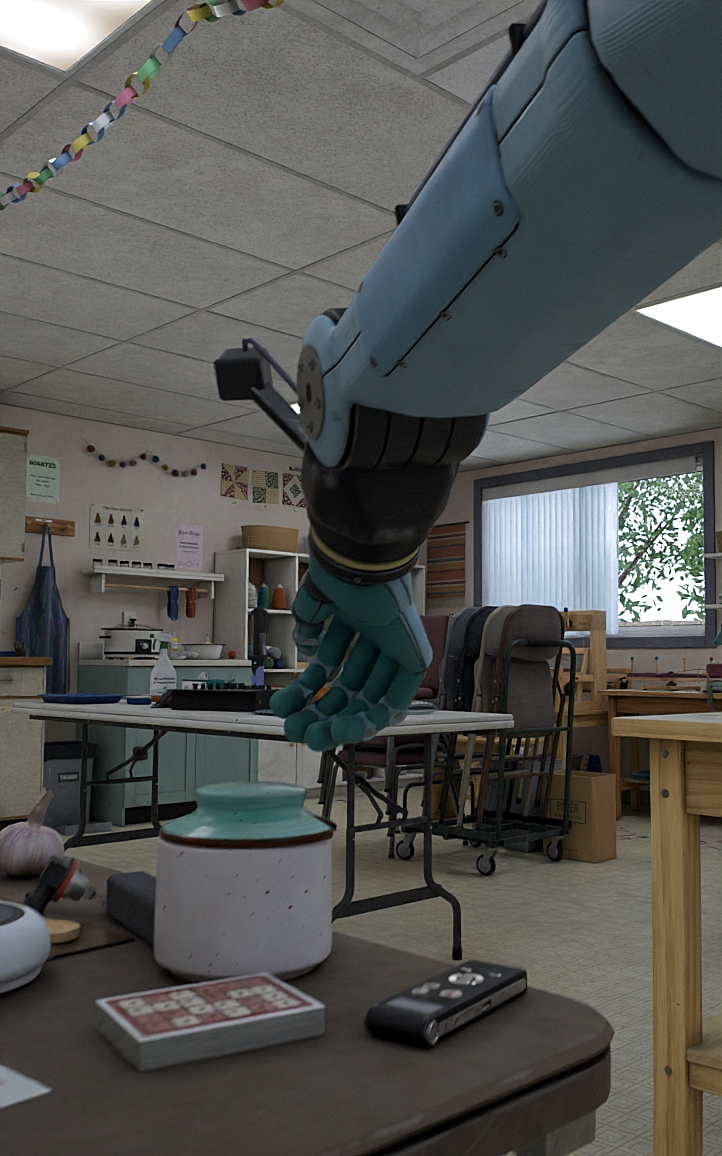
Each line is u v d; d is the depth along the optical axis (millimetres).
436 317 357
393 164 3067
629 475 6891
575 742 7087
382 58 2524
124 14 2354
